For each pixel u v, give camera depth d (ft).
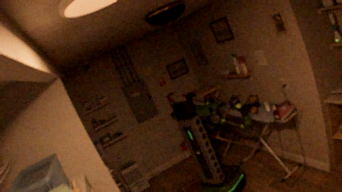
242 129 8.637
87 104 12.345
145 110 13.363
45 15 2.418
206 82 13.893
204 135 8.925
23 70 2.308
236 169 9.769
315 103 7.434
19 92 5.751
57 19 2.826
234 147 13.337
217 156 13.238
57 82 6.124
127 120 13.408
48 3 2.123
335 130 7.611
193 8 9.744
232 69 11.057
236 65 10.045
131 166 12.650
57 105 6.151
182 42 14.173
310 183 7.913
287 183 8.646
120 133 12.790
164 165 14.250
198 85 14.816
